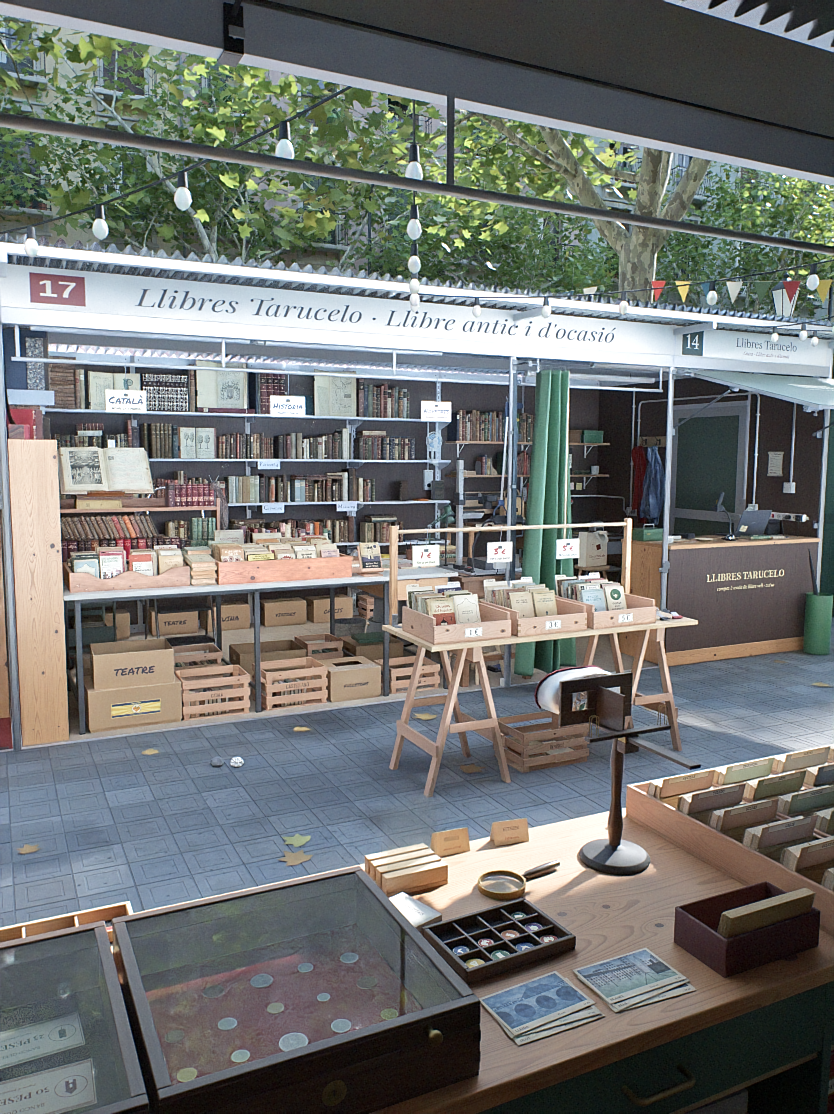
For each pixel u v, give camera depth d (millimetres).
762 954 1332
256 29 1444
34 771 4358
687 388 8494
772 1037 1339
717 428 8175
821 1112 1411
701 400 8334
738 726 5163
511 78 1659
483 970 1290
